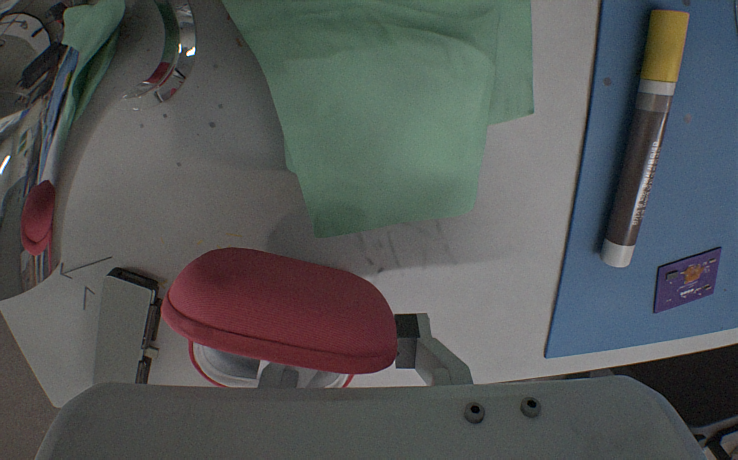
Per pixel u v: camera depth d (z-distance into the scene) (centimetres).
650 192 20.1
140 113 16.7
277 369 13.9
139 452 10.1
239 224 19.3
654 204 20.4
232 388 12.3
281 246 20.0
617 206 19.3
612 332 24.2
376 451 10.5
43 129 9.0
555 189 19.9
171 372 23.0
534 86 17.6
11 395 120.5
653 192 20.1
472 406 11.5
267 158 18.0
